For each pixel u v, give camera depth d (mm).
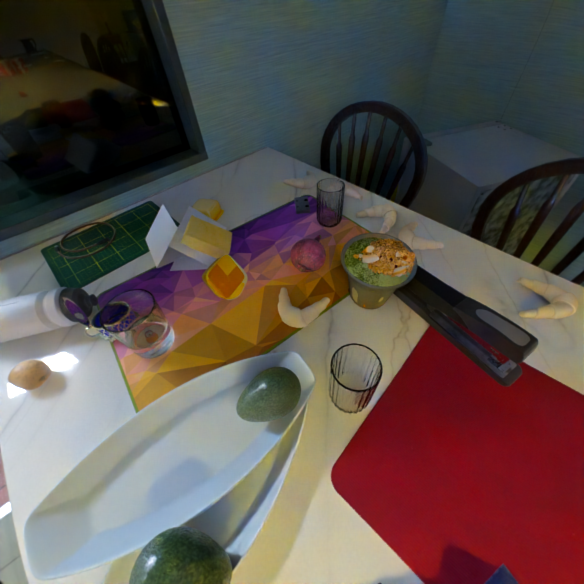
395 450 368
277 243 658
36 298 485
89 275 619
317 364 457
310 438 385
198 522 328
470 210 974
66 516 302
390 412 400
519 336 380
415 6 1159
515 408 394
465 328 441
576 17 1028
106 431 404
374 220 703
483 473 347
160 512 316
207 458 353
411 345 471
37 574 266
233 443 366
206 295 563
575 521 313
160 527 301
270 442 358
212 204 728
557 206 1389
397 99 1415
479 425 382
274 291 561
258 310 532
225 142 908
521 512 321
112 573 291
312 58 960
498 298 526
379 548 309
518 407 395
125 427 349
